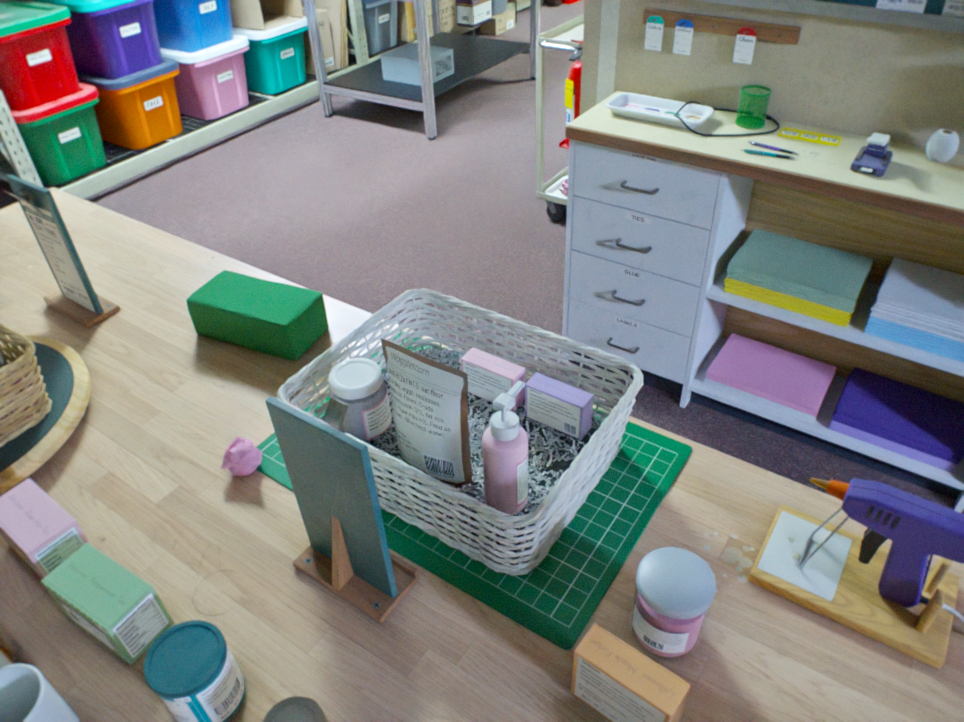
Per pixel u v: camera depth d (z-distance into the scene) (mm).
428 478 836
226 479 1036
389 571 829
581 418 964
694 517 951
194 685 702
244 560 924
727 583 870
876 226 2032
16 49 3299
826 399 2272
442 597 872
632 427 1083
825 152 1845
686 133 1972
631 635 823
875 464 2152
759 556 880
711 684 773
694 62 2080
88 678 803
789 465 2193
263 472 1040
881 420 2078
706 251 2040
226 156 4264
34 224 1311
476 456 988
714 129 1988
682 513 957
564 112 4604
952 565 874
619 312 2345
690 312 2185
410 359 863
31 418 1074
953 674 767
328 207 3677
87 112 3682
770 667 785
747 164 1804
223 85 4323
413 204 3664
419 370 860
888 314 1864
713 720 743
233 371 1230
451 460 899
